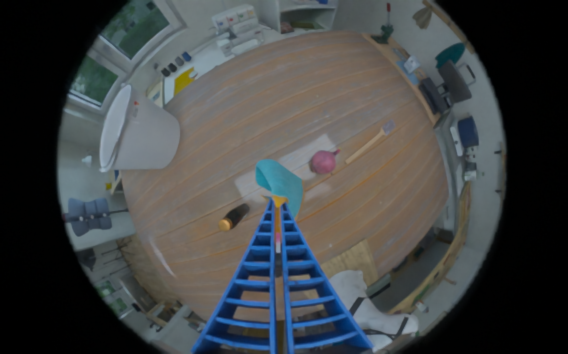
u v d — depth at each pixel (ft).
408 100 1.387
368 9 1.627
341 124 1.385
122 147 0.595
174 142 1.346
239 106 1.447
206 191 1.375
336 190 1.327
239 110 1.442
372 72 1.443
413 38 1.244
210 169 1.395
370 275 1.161
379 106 1.391
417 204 1.248
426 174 1.276
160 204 1.384
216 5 1.290
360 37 1.534
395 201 1.278
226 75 1.504
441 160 1.270
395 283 2.808
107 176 2.082
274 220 0.281
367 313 0.463
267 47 1.532
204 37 2.131
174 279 1.261
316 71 1.459
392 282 2.989
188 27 1.519
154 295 3.726
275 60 1.497
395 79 1.426
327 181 1.339
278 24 1.991
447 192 1.201
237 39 1.792
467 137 0.830
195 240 1.327
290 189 0.467
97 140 1.486
